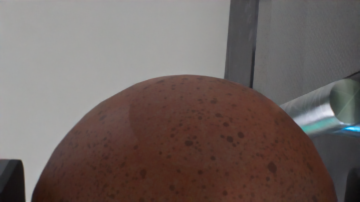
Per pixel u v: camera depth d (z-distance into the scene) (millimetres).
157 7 431
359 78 260
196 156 112
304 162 120
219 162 112
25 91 401
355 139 256
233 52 406
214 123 116
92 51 416
